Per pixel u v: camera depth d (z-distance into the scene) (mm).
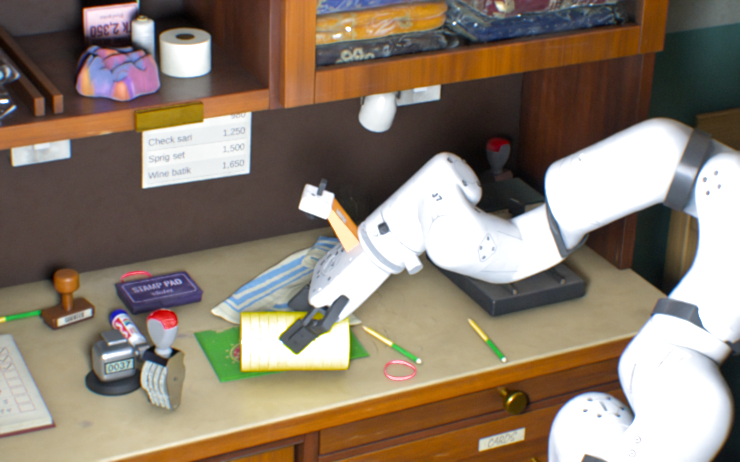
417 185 1941
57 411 1992
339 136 2421
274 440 2003
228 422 1984
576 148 2429
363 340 2173
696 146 1742
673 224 2758
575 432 1715
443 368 2116
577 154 1810
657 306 1709
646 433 1621
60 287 2156
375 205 2499
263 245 2411
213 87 1995
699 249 1677
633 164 1749
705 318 1662
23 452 1911
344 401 2037
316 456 2073
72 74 2016
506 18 2156
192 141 2311
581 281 2282
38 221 2251
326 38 2025
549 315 2253
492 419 2187
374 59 2044
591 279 2353
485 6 2127
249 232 2414
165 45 2012
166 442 1941
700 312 1663
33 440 1934
